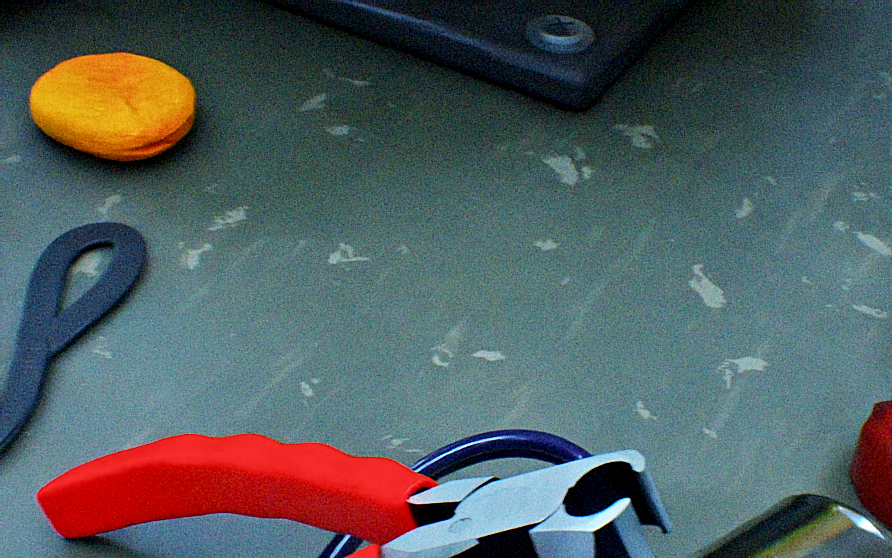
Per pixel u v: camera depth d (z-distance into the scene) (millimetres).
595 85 407
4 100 395
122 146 369
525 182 384
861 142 409
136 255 347
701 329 346
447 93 413
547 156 393
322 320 339
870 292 360
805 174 395
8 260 347
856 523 196
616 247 367
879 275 366
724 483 310
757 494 309
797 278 363
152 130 370
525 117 406
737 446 319
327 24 435
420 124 400
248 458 254
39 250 351
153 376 322
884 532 193
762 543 198
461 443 268
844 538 194
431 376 328
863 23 457
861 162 401
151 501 275
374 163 386
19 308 335
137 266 345
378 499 225
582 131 403
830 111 419
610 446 316
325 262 355
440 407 321
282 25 433
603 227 372
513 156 392
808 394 332
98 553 286
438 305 346
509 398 325
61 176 373
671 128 407
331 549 253
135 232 354
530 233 368
